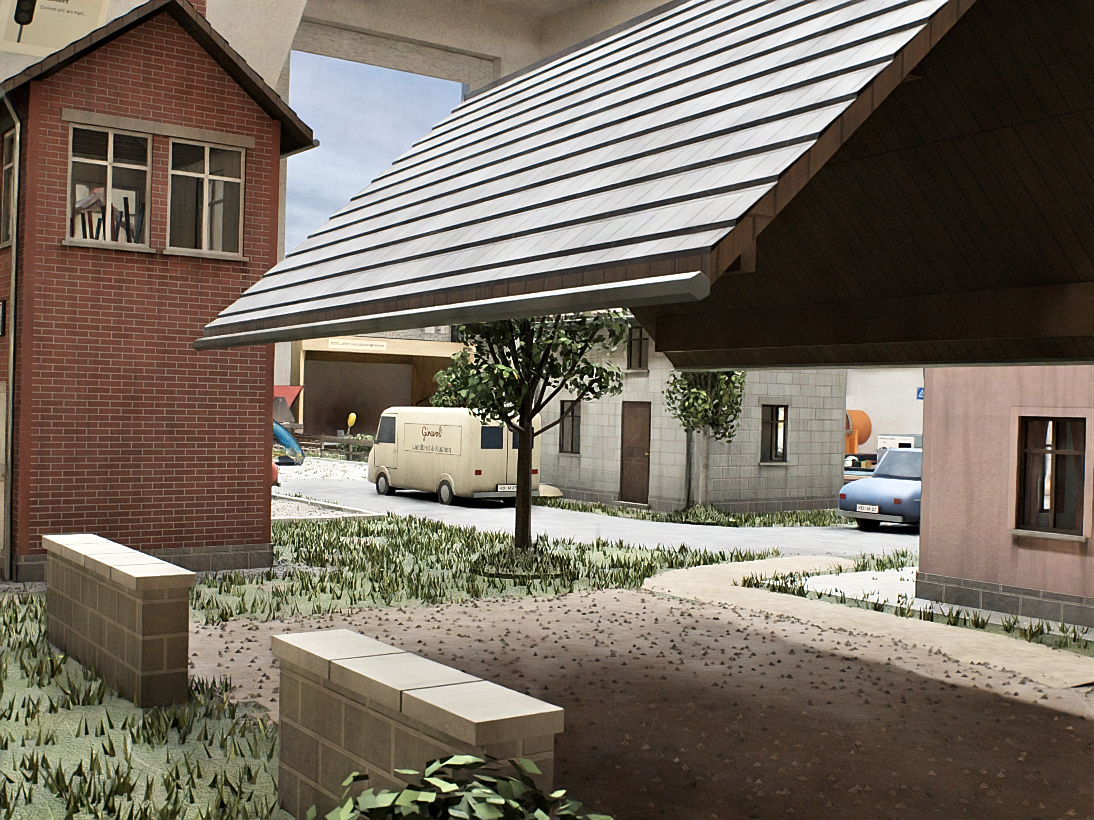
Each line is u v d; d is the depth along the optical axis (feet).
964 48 1.101
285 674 0.882
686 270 0.685
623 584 2.055
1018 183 1.182
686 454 3.424
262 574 2.012
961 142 1.190
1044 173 1.150
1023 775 0.998
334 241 1.465
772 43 0.934
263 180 2.121
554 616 1.720
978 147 1.181
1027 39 1.048
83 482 1.944
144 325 1.999
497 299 0.859
